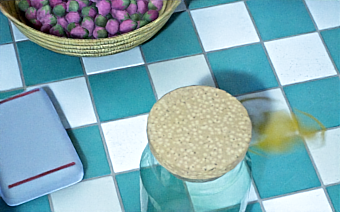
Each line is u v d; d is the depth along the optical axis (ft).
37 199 2.228
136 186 2.255
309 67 2.478
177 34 2.537
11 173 2.183
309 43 2.527
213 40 2.527
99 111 2.382
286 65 2.481
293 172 2.285
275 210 2.223
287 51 2.509
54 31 2.384
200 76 2.454
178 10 2.588
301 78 2.456
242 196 2.243
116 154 2.306
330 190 2.257
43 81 2.436
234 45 2.519
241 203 2.235
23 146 2.227
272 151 2.317
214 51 2.508
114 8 2.459
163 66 2.472
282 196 2.249
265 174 2.280
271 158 2.308
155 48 2.507
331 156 2.316
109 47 2.313
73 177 2.209
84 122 2.361
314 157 2.313
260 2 2.612
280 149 2.321
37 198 2.230
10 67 2.459
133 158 2.301
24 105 2.298
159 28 2.387
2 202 2.222
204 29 2.549
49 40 2.287
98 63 2.472
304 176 2.279
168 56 2.492
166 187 2.254
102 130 2.350
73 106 2.389
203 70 2.466
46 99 2.314
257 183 2.265
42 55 2.486
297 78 2.456
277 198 2.242
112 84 2.434
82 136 2.337
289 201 2.238
